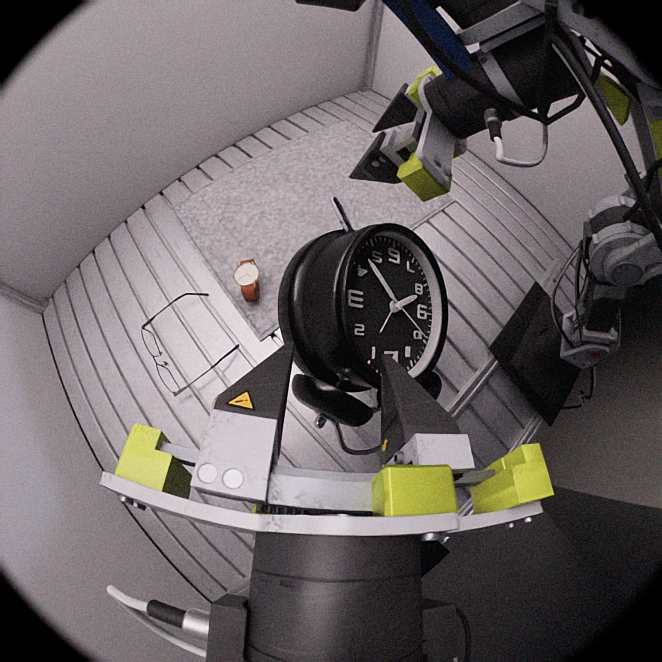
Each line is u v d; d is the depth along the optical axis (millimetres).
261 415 97
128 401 396
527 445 85
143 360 428
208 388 411
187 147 478
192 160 517
